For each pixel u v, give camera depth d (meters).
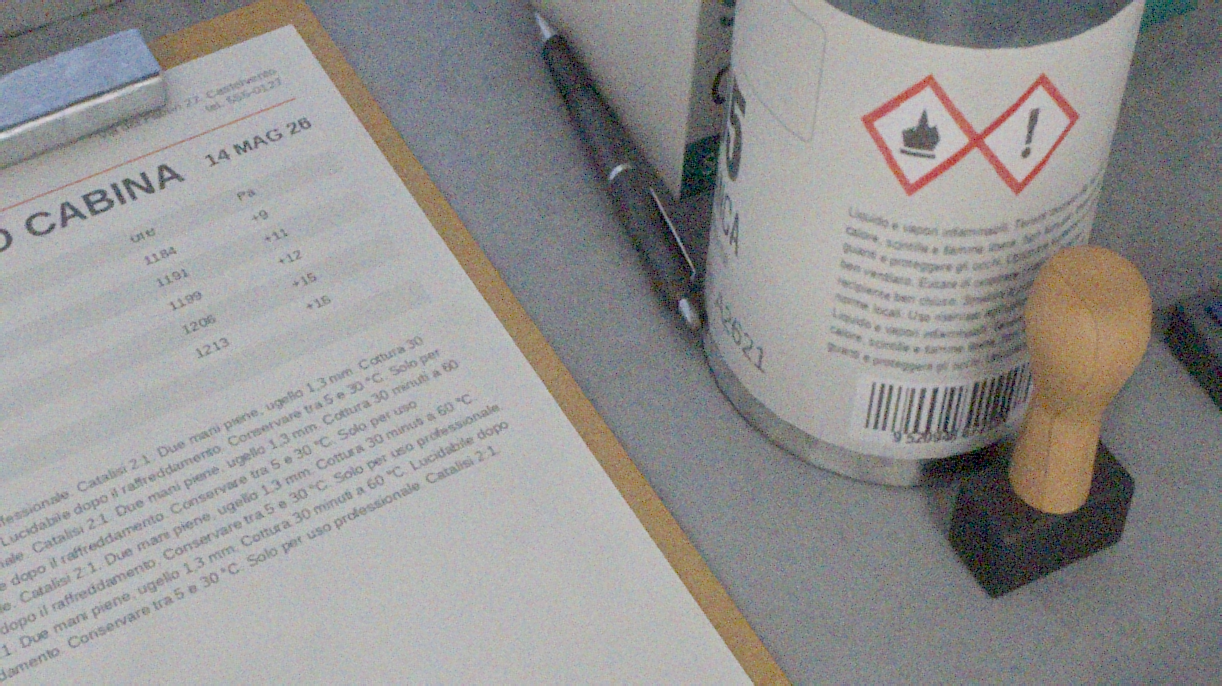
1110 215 0.647
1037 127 0.514
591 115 0.665
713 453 0.586
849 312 0.551
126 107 0.672
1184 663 0.537
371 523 0.565
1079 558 0.557
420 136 0.677
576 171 0.665
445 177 0.664
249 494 0.572
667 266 0.620
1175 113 0.678
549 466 0.577
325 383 0.599
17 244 0.639
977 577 0.554
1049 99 0.510
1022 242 0.534
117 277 0.629
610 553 0.557
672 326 0.619
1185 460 0.581
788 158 0.543
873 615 0.549
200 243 0.638
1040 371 0.523
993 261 0.535
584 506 0.568
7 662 0.537
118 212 0.648
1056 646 0.541
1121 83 0.531
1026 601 0.551
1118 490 0.549
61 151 0.667
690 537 0.567
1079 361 0.511
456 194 0.659
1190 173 0.659
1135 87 0.687
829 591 0.554
